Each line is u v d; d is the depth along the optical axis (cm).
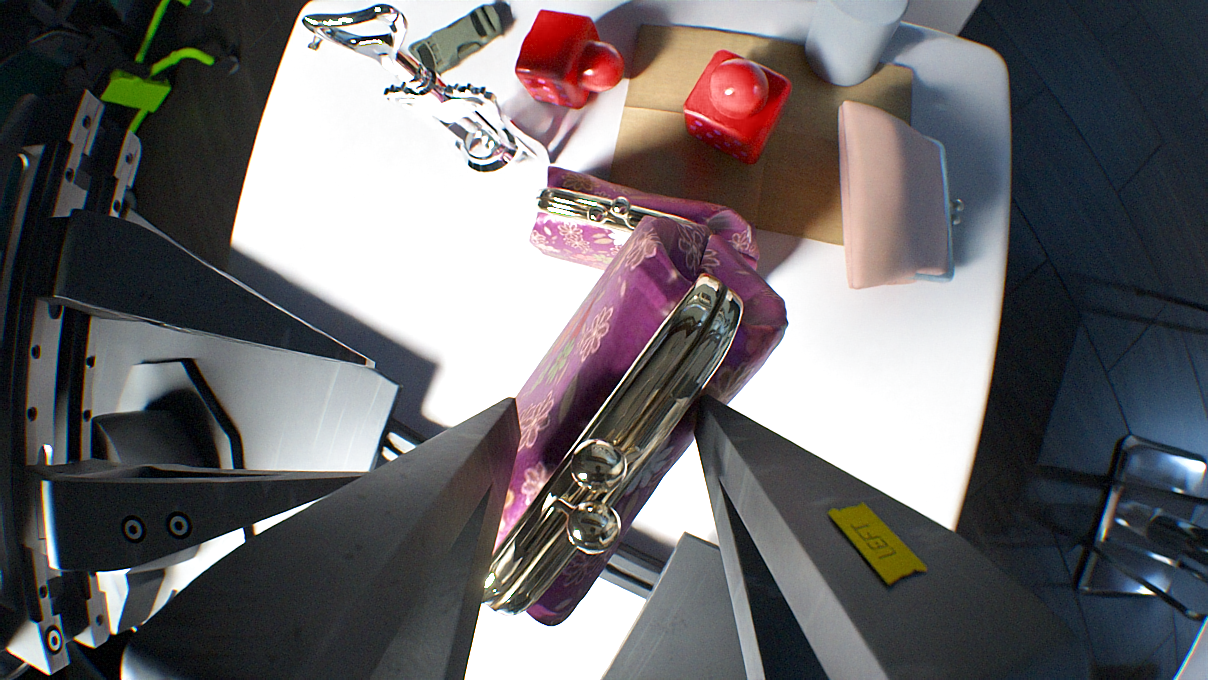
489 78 33.9
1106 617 83.5
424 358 34.2
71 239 7.6
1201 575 67.5
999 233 27.4
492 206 33.6
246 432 34.2
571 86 29.2
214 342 35.1
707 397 9.8
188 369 35.0
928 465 28.0
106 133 10.8
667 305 9.7
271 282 37.1
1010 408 92.9
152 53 148.2
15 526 7.0
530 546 8.8
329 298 35.9
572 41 27.9
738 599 7.7
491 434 8.7
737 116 26.3
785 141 29.8
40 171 8.1
